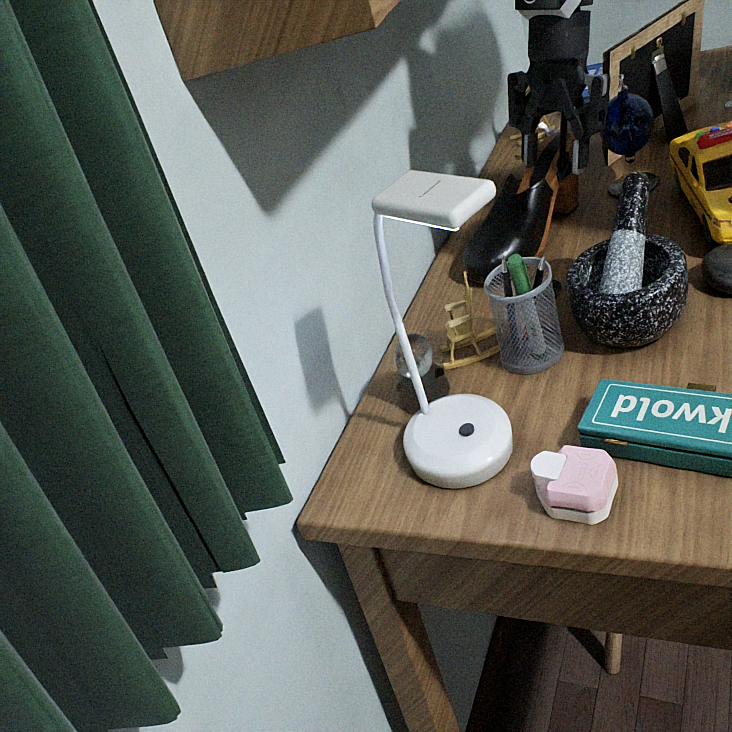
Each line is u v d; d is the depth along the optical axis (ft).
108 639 1.809
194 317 2.114
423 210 2.225
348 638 3.357
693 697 4.517
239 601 2.705
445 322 3.621
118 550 1.973
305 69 3.129
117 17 2.253
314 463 3.141
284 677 2.935
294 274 3.036
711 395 2.553
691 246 3.411
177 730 2.425
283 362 2.961
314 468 3.141
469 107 4.733
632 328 2.907
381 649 3.306
